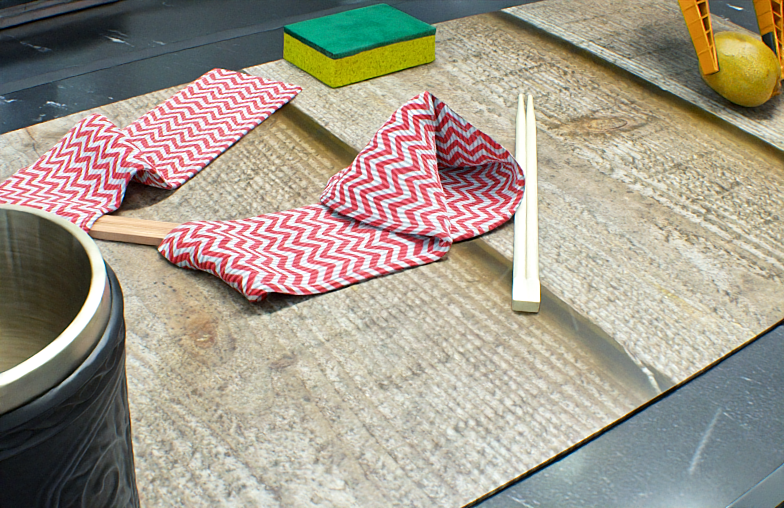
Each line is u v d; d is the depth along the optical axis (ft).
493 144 1.554
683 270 1.464
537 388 1.236
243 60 2.088
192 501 1.059
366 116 1.858
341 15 2.090
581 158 1.749
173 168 1.652
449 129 1.584
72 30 2.234
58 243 0.917
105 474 0.860
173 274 1.417
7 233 0.939
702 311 1.378
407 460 1.126
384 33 2.007
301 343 1.298
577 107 1.926
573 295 1.404
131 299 1.363
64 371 0.765
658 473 1.123
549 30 2.274
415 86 1.978
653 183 1.683
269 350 1.283
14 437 0.739
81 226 1.468
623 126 1.864
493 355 1.289
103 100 1.914
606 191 1.654
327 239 1.473
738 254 1.505
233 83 1.943
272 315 1.345
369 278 1.424
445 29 2.249
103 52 2.121
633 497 1.091
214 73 1.983
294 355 1.277
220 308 1.354
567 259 1.480
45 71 2.034
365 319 1.345
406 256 1.454
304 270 1.416
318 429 1.164
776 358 1.304
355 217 1.508
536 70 2.070
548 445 1.151
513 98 1.948
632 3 2.474
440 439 1.156
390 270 1.432
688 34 2.309
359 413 1.190
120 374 0.858
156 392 1.206
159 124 1.788
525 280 1.398
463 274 1.440
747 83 1.888
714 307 1.387
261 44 2.165
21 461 0.754
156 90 1.955
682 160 1.759
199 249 1.398
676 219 1.587
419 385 1.236
